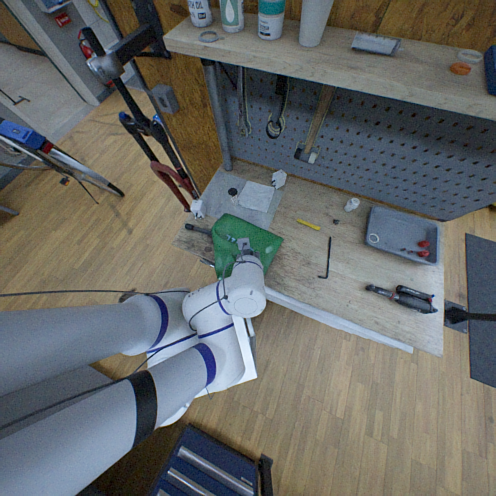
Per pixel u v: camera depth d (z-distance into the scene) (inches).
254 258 17.93
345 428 44.87
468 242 64.06
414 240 26.51
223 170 32.28
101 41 88.49
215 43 13.60
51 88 103.90
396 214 27.06
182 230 27.66
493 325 53.53
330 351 51.56
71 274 60.84
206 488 31.17
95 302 57.22
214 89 19.88
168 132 34.43
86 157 82.13
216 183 31.11
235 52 13.18
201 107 26.28
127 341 12.97
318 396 47.49
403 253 25.75
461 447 43.18
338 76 12.15
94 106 96.80
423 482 40.89
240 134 26.23
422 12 12.40
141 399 8.06
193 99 25.61
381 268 25.09
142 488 40.76
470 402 46.60
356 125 19.88
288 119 22.25
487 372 48.97
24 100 99.68
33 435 5.71
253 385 48.54
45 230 67.52
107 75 17.03
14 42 116.73
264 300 13.49
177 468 32.37
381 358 50.75
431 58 12.48
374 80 11.63
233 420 45.64
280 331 53.70
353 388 48.10
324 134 22.18
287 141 25.10
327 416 45.84
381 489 40.53
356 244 26.53
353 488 40.65
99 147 84.58
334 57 12.64
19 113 72.27
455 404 46.49
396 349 51.58
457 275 59.71
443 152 18.95
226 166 31.04
